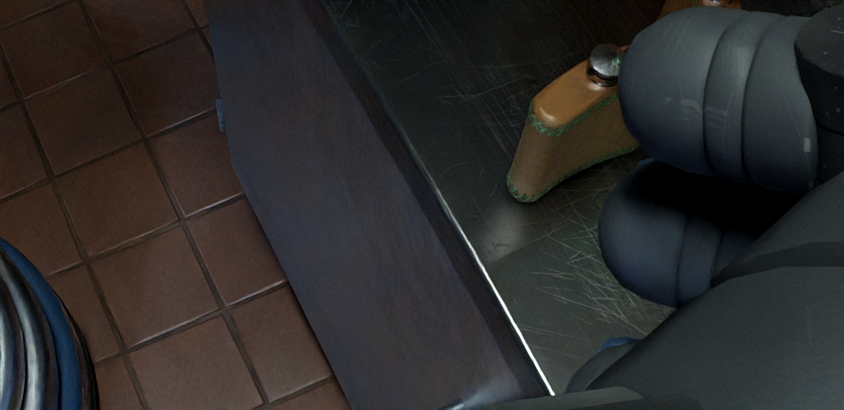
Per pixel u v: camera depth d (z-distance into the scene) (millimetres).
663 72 112
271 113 1053
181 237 1647
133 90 1763
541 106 550
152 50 1792
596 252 617
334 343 1263
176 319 1594
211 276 1617
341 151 839
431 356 827
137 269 1633
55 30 1832
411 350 886
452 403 788
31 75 1799
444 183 645
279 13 843
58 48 1816
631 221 134
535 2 691
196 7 1818
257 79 1049
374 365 1074
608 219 138
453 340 745
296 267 1306
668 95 111
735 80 105
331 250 1047
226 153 1697
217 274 1616
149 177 1695
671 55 111
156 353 1577
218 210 1659
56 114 1761
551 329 601
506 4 693
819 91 97
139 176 1697
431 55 683
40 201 1699
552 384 588
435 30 690
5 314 1325
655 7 681
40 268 1652
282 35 866
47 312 1476
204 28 1801
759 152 105
